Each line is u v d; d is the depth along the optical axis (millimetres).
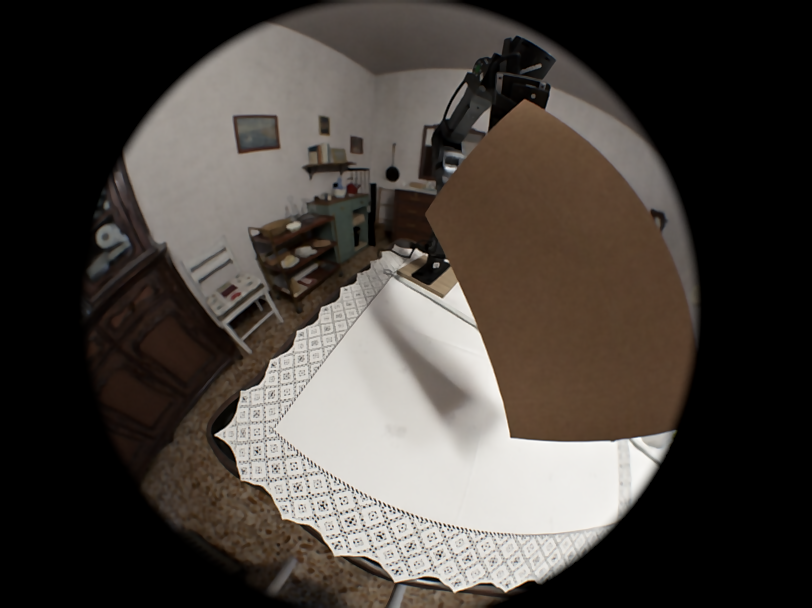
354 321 426
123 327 246
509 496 154
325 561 293
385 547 113
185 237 674
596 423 71
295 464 194
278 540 323
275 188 1193
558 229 96
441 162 361
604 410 68
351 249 2165
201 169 566
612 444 148
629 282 55
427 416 272
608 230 61
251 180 957
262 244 1329
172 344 542
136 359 316
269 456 193
